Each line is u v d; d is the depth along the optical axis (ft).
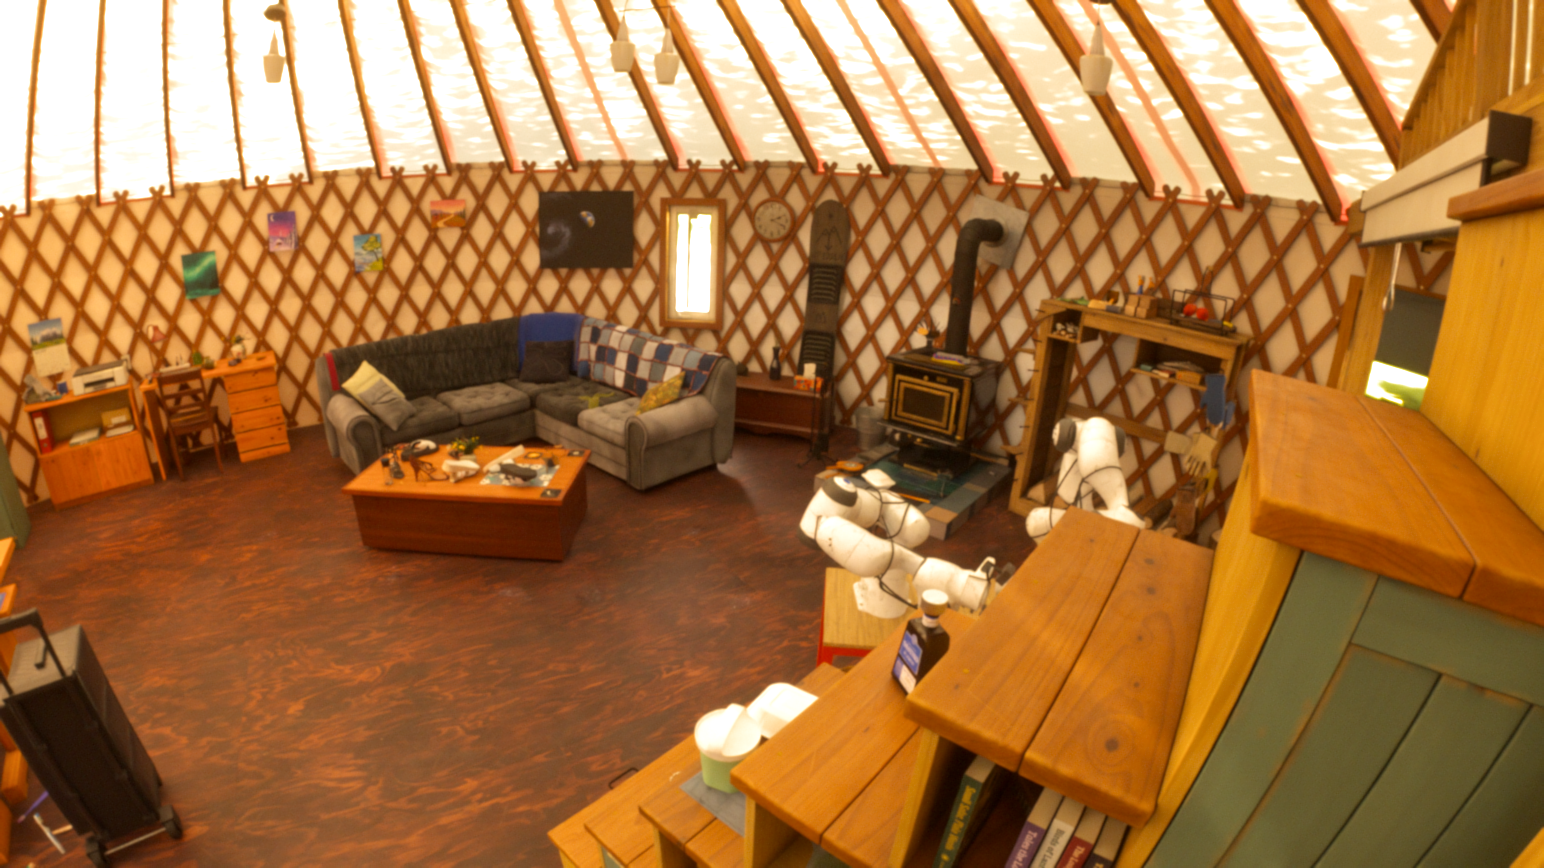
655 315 19.053
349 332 16.718
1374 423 1.721
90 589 8.001
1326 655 1.076
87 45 6.635
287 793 5.546
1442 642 0.893
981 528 12.874
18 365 9.636
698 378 14.371
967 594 4.724
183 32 7.773
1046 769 1.579
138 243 11.778
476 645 8.565
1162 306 11.219
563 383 16.750
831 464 15.881
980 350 15.984
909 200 15.863
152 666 6.786
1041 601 2.360
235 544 10.224
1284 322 10.068
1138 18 7.152
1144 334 10.635
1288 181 9.013
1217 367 10.741
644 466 13.284
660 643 9.023
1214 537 10.490
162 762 5.376
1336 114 6.550
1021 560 11.645
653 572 10.841
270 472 13.433
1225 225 10.739
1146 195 11.849
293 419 16.258
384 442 12.993
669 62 9.358
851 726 2.910
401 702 7.264
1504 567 0.781
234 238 13.849
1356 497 1.102
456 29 10.704
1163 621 2.205
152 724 5.846
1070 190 13.397
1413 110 4.870
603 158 17.379
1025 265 14.657
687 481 14.525
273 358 14.247
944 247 15.832
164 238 12.390
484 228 17.493
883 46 10.659
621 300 18.795
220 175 12.932
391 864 5.067
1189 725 1.458
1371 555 0.962
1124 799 1.435
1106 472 5.005
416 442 11.721
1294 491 1.128
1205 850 1.324
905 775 2.614
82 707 3.792
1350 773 1.062
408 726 6.898
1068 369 13.432
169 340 13.068
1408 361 7.612
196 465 13.408
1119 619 2.231
